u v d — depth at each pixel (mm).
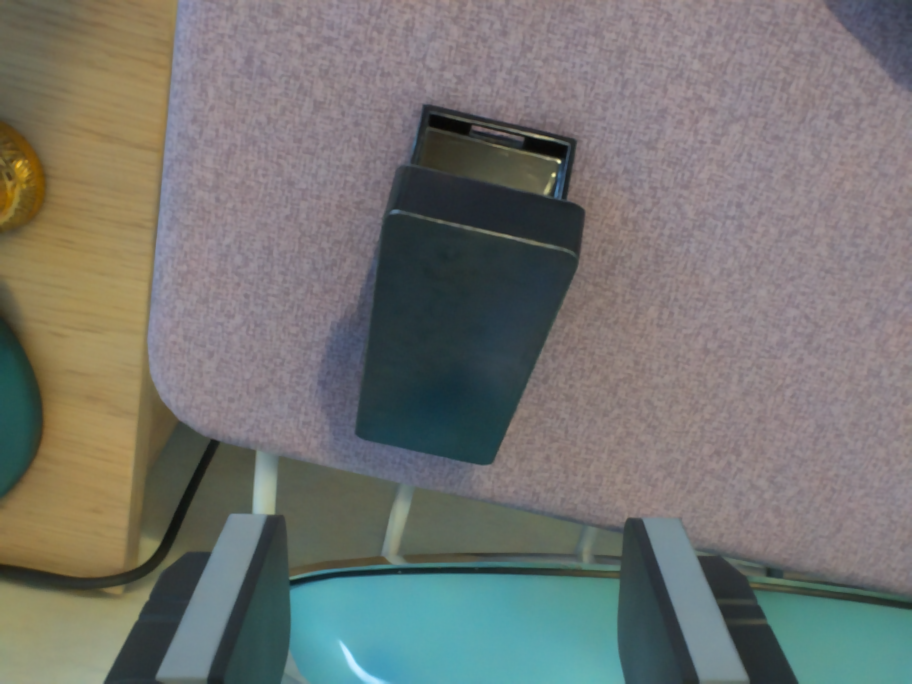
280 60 262
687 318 290
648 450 313
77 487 509
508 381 251
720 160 268
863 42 251
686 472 316
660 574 119
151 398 505
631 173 271
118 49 403
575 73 259
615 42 255
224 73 265
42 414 483
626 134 266
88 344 469
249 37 260
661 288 286
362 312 296
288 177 277
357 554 648
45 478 508
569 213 208
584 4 251
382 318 236
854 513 319
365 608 344
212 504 657
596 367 300
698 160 268
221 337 302
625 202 275
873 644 332
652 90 260
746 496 319
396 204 203
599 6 251
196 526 636
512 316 226
